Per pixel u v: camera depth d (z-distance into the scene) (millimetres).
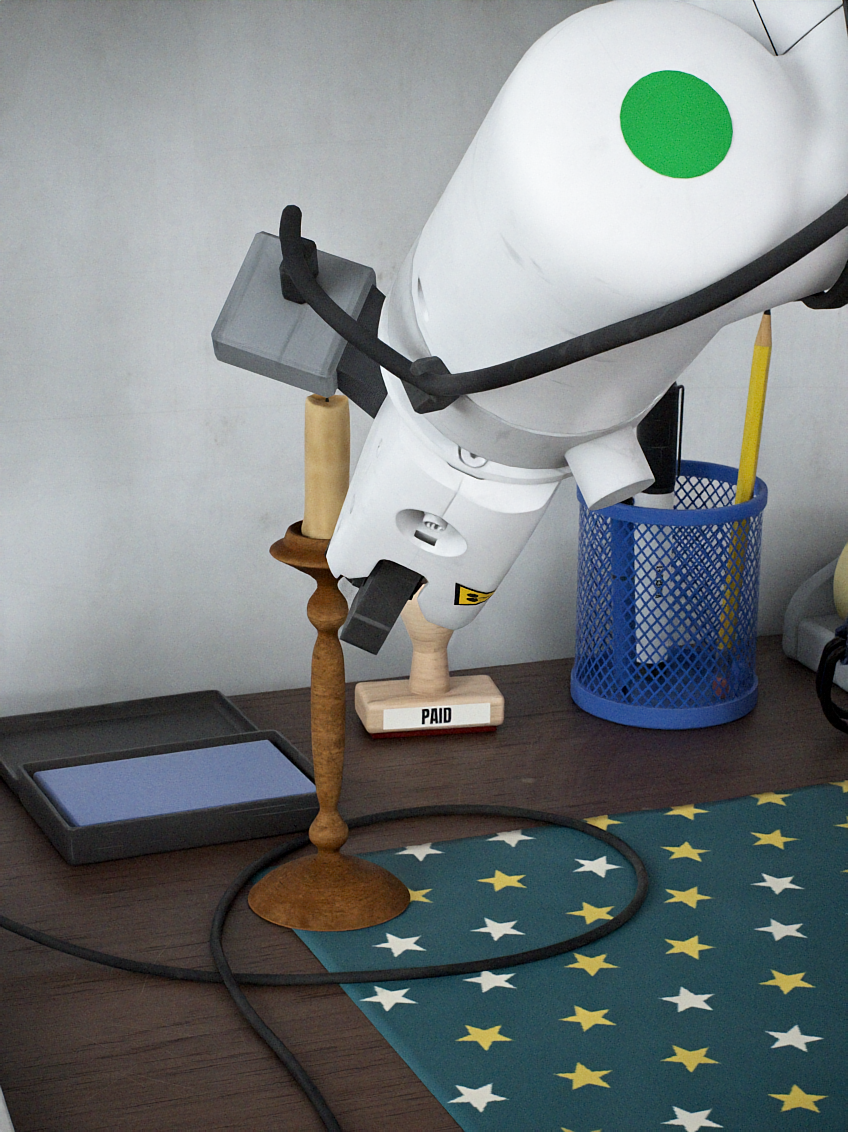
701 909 1061
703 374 1333
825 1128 906
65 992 991
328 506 1014
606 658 1304
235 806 1111
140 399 1242
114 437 1243
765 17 672
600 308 650
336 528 830
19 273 1208
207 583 1278
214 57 1210
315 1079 933
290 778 1143
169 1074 935
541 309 664
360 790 1169
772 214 643
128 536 1259
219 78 1214
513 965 1013
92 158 1205
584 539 1242
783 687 1291
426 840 1121
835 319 1349
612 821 1139
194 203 1226
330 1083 931
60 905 1059
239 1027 968
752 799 1164
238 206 1233
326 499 1013
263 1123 905
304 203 1243
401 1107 916
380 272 1264
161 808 1112
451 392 694
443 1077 935
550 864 1099
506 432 732
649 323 640
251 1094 923
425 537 798
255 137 1226
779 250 638
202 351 1246
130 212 1217
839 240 660
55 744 1205
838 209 642
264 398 1262
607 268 637
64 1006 981
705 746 1220
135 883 1079
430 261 709
